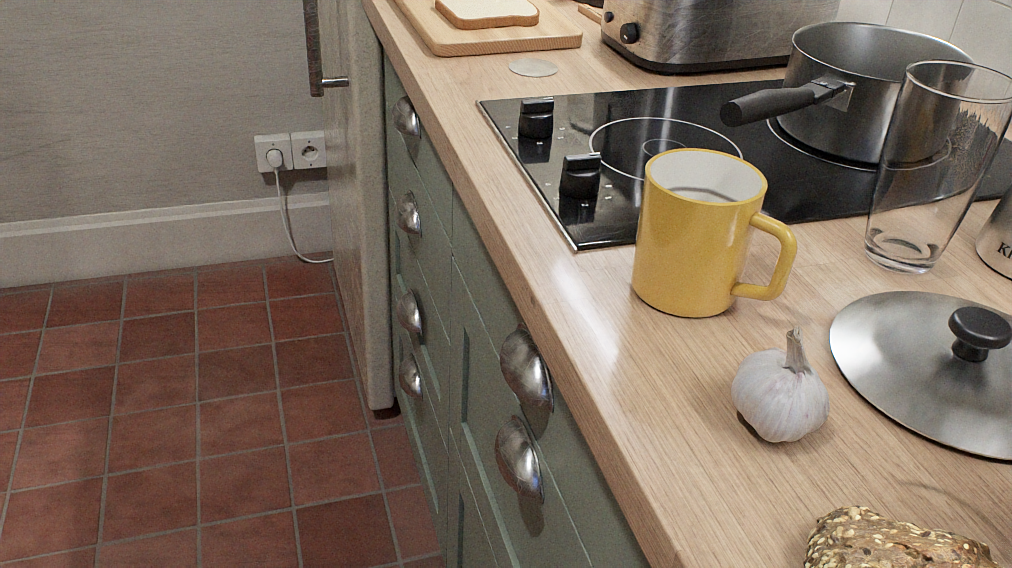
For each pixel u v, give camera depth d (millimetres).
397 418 1788
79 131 1949
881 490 483
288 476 1647
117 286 2118
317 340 1985
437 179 1050
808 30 881
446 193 1010
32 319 1996
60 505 1562
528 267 651
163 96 1960
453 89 929
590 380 548
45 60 1845
